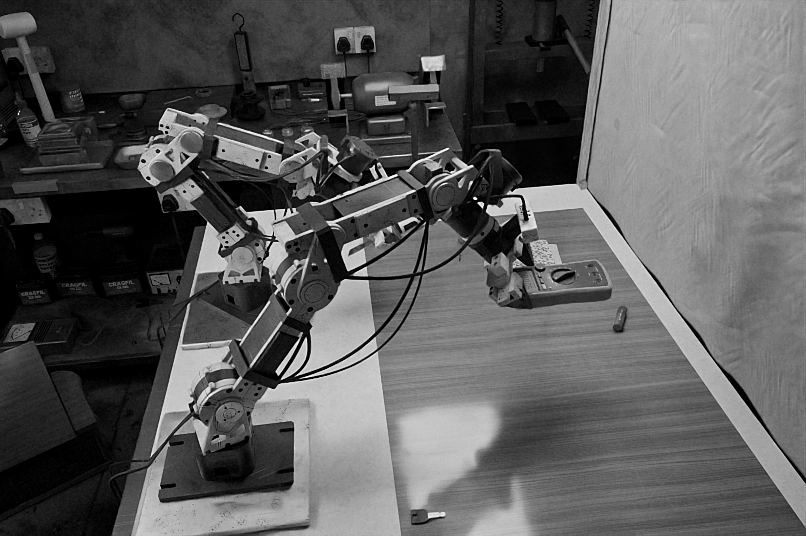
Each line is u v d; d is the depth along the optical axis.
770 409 1.138
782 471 1.078
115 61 2.427
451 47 2.577
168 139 1.236
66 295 2.714
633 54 1.527
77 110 2.403
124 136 2.226
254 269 1.380
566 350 1.325
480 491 1.063
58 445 2.075
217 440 1.030
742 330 1.200
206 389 0.995
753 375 1.186
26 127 2.138
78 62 2.415
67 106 2.387
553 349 1.328
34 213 2.029
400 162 2.052
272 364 1.000
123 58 2.424
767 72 1.066
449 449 1.133
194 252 1.674
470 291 1.494
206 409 0.993
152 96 2.385
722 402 1.201
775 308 1.105
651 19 1.426
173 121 1.223
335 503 1.055
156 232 2.882
